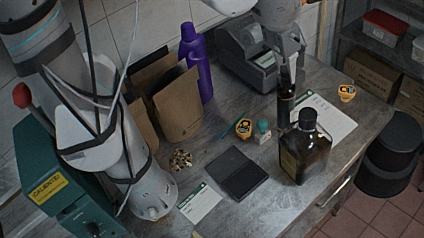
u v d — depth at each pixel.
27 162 0.375
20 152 0.387
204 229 0.649
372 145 1.523
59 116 0.315
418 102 1.760
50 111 0.309
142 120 0.707
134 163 0.535
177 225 0.650
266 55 0.968
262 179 0.746
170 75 0.755
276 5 0.508
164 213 0.662
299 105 0.949
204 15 1.061
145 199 0.612
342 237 1.451
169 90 0.710
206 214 0.679
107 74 0.454
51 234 0.548
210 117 0.908
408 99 1.803
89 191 0.498
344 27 1.890
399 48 1.747
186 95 0.770
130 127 0.522
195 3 1.000
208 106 0.941
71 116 0.325
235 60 0.993
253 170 0.764
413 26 1.847
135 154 0.532
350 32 1.850
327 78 1.043
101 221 0.520
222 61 1.063
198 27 1.069
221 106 0.942
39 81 0.273
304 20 1.570
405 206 1.567
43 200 0.371
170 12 0.939
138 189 0.578
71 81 0.314
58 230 0.564
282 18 0.533
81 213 0.463
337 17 1.822
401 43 1.787
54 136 0.421
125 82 0.899
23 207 0.584
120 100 0.495
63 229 0.571
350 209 1.574
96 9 0.715
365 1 2.012
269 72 0.928
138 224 0.637
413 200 1.591
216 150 0.822
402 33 1.680
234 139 0.851
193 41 0.790
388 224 1.491
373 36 1.802
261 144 0.836
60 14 0.280
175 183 0.728
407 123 1.515
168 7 0.922
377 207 1.575
